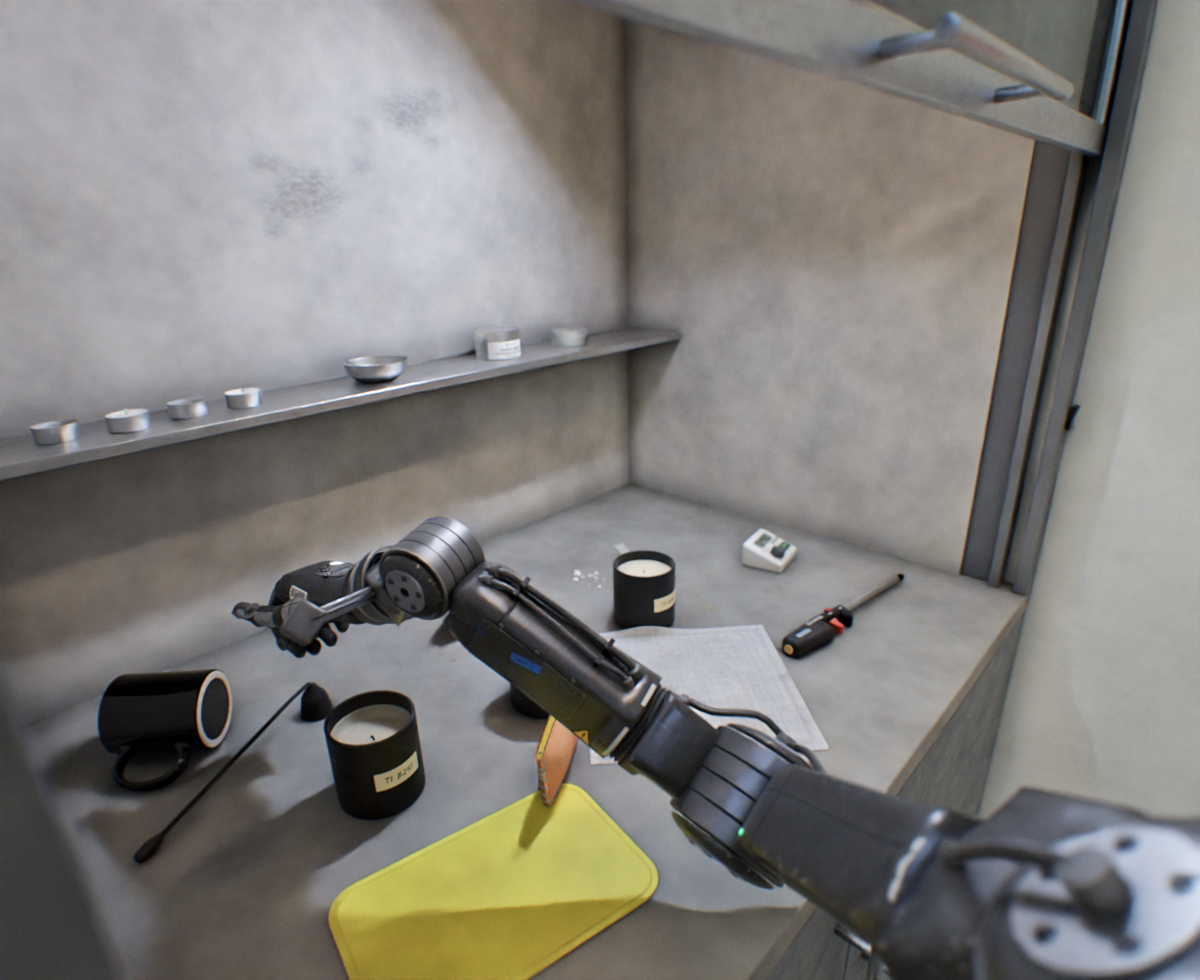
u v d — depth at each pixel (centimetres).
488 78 97.9
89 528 75.5
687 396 126.0
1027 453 90.8
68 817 62.7
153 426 70.6
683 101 110.0
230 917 52.8
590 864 56.2
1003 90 47.8
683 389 126.2
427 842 59.1
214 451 83.1
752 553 104.4
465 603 51.6
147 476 78.5
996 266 86.6
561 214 113.4
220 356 81.1
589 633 52.3
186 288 76.9
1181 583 85.2
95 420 73.6
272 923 52.3
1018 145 81.4
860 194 95.5
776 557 103.5
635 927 51.1
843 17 31.9
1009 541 95.3
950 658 81.6
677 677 79.9
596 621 92.3
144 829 61.2
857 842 32.3
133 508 78.2
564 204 113.3
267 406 77.4
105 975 15.3
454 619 53.1
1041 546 95.2
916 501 102.2
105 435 67.8
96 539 76.2
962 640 85.0
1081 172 78.0
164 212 73.7
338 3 81.2
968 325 90.7
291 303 85.6
